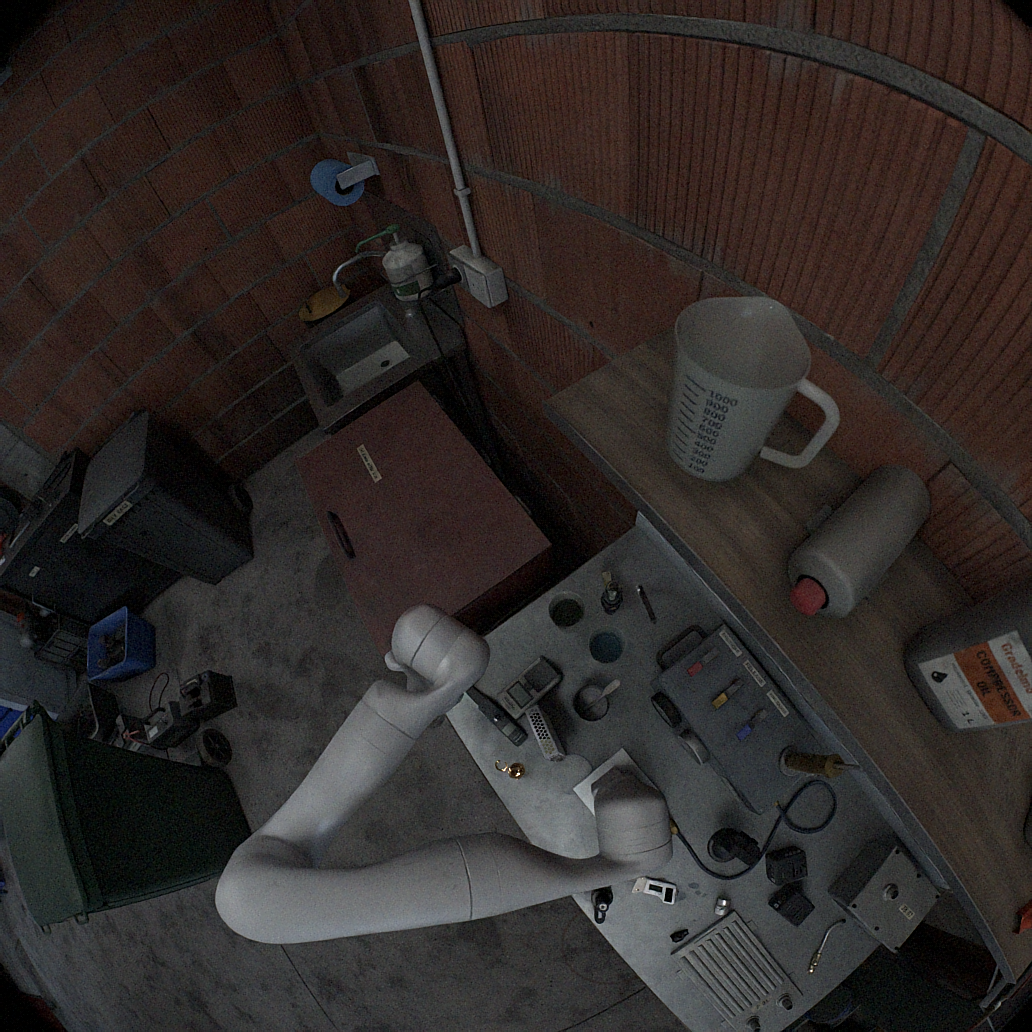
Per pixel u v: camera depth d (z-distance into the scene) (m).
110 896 0.589
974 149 0.118
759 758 0.606
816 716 0.657
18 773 0.619
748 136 0.259
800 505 0.377
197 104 0.901
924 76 0.109
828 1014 0.437
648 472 0.417
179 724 1.551
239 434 2.148
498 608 1.030
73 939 0.921
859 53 0.133
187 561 1.792
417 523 1.009
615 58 0.291
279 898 0.242
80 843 0.612
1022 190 0.105
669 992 0.486
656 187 0.386
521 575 0.961
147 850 0.849
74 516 1.386
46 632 1.616
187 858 0.986
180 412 1.807
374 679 1.730
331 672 1.764
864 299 0.274
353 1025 0.958
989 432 0.224
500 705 0.813
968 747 0.236
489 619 1.049
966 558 0.294
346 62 0.690
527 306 0.845
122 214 1.011
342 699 1.701
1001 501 0.236
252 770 1.569
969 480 0.261
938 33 0.073
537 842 0.676
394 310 1.492
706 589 0.814
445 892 0.303
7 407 1.063
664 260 0.455
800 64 0.174
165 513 1.510
